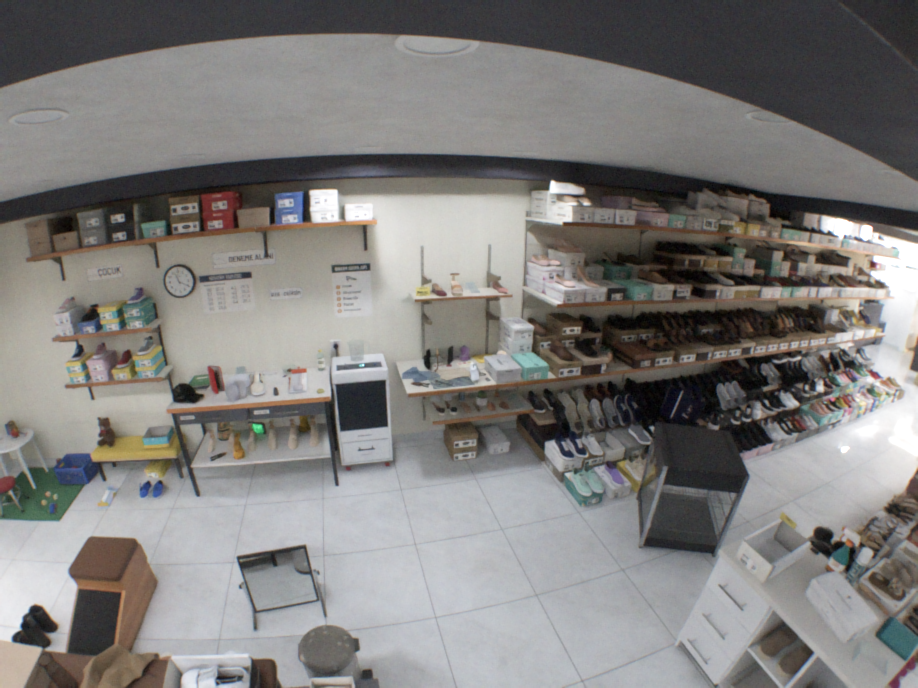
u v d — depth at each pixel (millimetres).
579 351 3438
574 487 3058
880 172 1208
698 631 1639
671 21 280
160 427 3247
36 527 2396
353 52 765
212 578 2279
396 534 2760
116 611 1706
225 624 1978
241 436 3366
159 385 3202
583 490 2943
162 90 828
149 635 1813
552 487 3217
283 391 3013
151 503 2875
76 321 2694
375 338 3501
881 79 251
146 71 679
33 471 3020
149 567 2111
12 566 1995
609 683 1669
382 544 2668
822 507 2609
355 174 2737
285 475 3354
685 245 3658
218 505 2941
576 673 1748
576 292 3040
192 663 1262
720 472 2187
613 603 2141
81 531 2463
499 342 3720
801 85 344
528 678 1748
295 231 3070
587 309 3845
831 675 1185
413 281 3410
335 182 3013
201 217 2586
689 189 3320
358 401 3217
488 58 817
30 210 2222
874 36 187
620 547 2560
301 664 1804
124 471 3222
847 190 2043
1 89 517
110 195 2370
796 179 2122
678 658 1734
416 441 3890
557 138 1927
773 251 3796
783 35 246
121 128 1106
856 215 2627
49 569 2068
